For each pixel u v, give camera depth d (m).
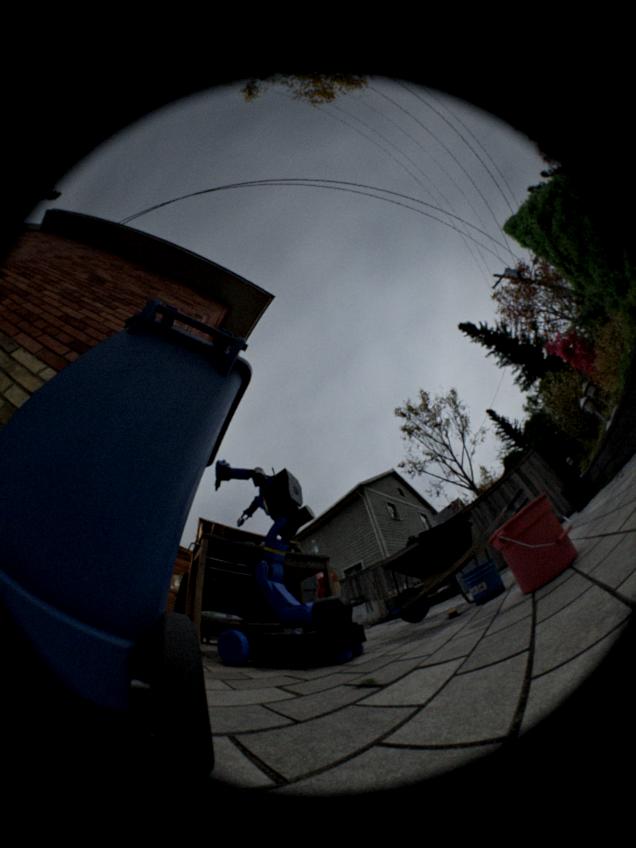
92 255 0.885
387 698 0.170
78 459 0.181
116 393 0.295
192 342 0.589
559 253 0.818
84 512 0.152
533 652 0.088
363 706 0.162
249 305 2.452
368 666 0.426
